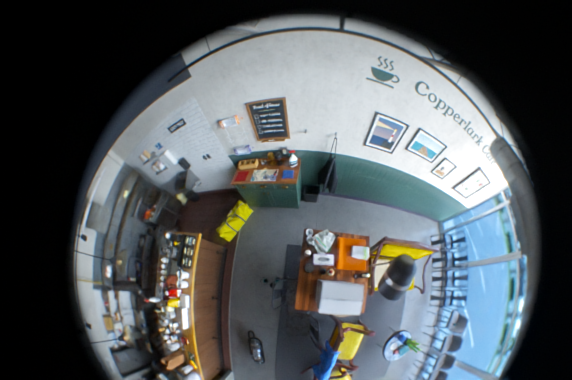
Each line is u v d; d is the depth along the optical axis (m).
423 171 1.303
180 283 1.157
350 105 0.772
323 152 1.521
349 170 1.801
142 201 1.486
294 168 1.710
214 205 2.620
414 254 1.623
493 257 0.749
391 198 2.250
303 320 1.760
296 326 1.744
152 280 1.692
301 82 0.569
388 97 0.533
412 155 1.135
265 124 1.089
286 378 1.911
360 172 1.791
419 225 2.496
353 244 1.643
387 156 1.328
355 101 0.709
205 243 1.783
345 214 2.531
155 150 0.864
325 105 0.827
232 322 2.157
